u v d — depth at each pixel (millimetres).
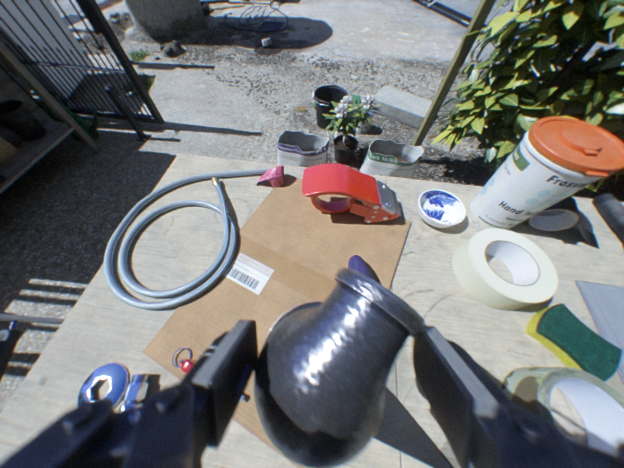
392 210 416
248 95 2308
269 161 1788
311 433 69
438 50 2920
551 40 823
